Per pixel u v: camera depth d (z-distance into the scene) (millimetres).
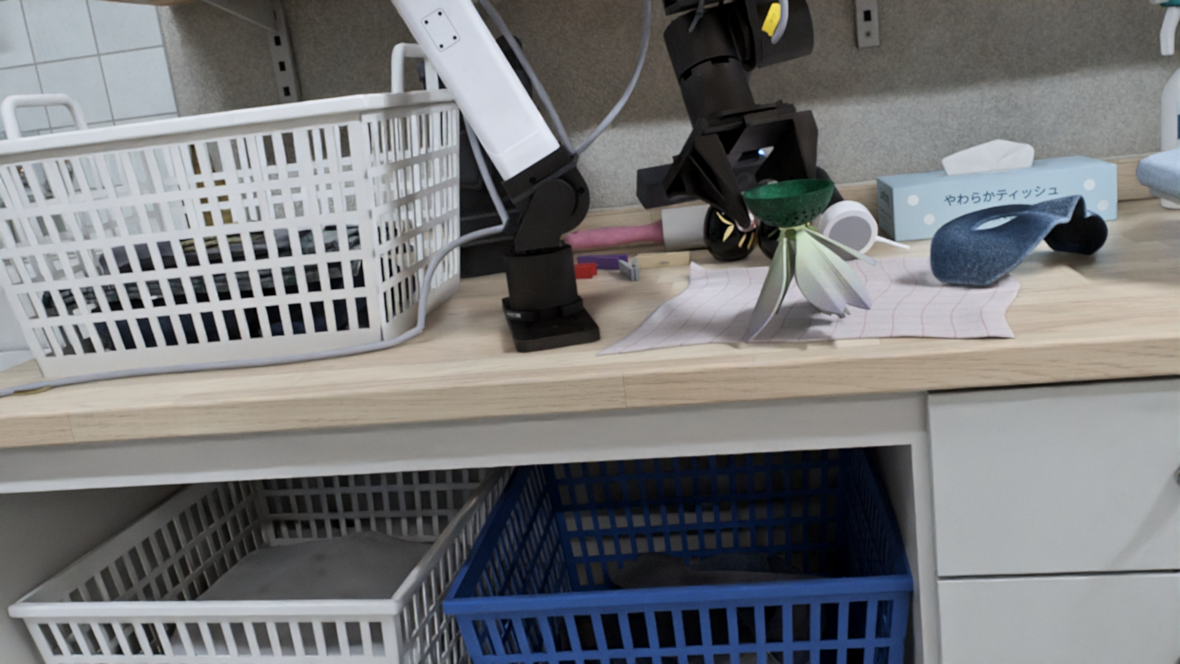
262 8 1277
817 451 1327
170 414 816
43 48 1382
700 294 966
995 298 817
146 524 1170
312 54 1324
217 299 913
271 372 875
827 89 1230
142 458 865
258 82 1345
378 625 1121
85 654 990
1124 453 712
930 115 1218
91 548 1104
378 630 1115
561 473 1393
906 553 865
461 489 1424
